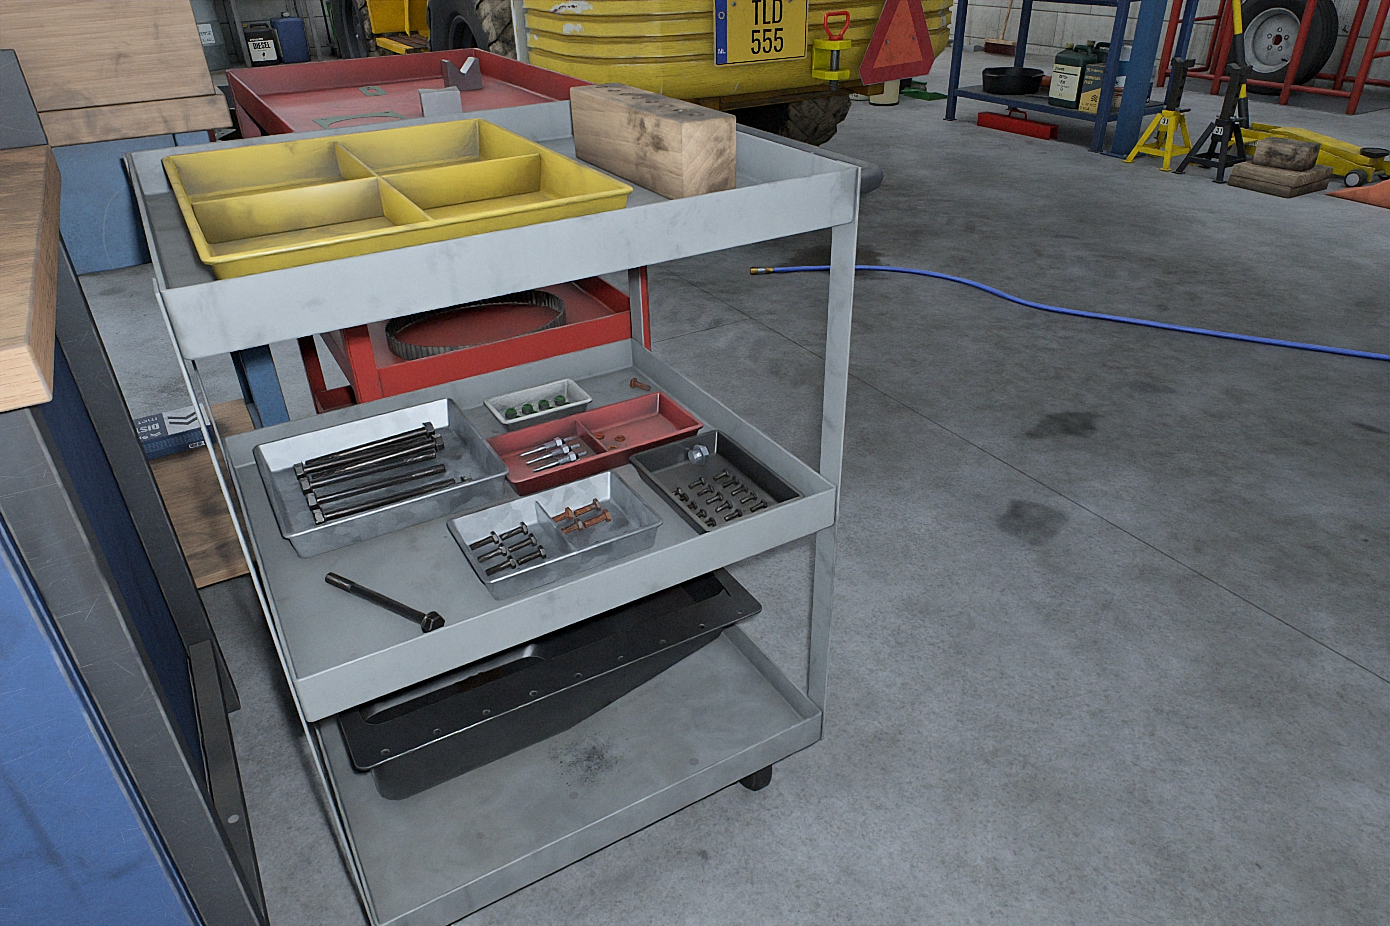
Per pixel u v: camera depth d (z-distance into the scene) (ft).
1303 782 4.242
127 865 2.527
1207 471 6.562
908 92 19.359
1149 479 6.489
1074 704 4.688
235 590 5.656
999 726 4.574
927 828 4.079
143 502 4.094
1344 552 5.721
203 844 2.693
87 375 3.764
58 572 2.159
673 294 9.857
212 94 3.789
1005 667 4.926
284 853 4.048
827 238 11.400
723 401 7.678
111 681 2.339
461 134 3.525
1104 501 6.264
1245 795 4.188
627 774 3.822
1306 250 10.585
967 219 11.945
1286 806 4.132
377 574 3.181
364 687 2.658
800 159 2.954
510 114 3.762
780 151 3.035
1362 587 5.429
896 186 13.437
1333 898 3.748
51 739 2.265
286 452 3.774
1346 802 4.143
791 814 4.159
